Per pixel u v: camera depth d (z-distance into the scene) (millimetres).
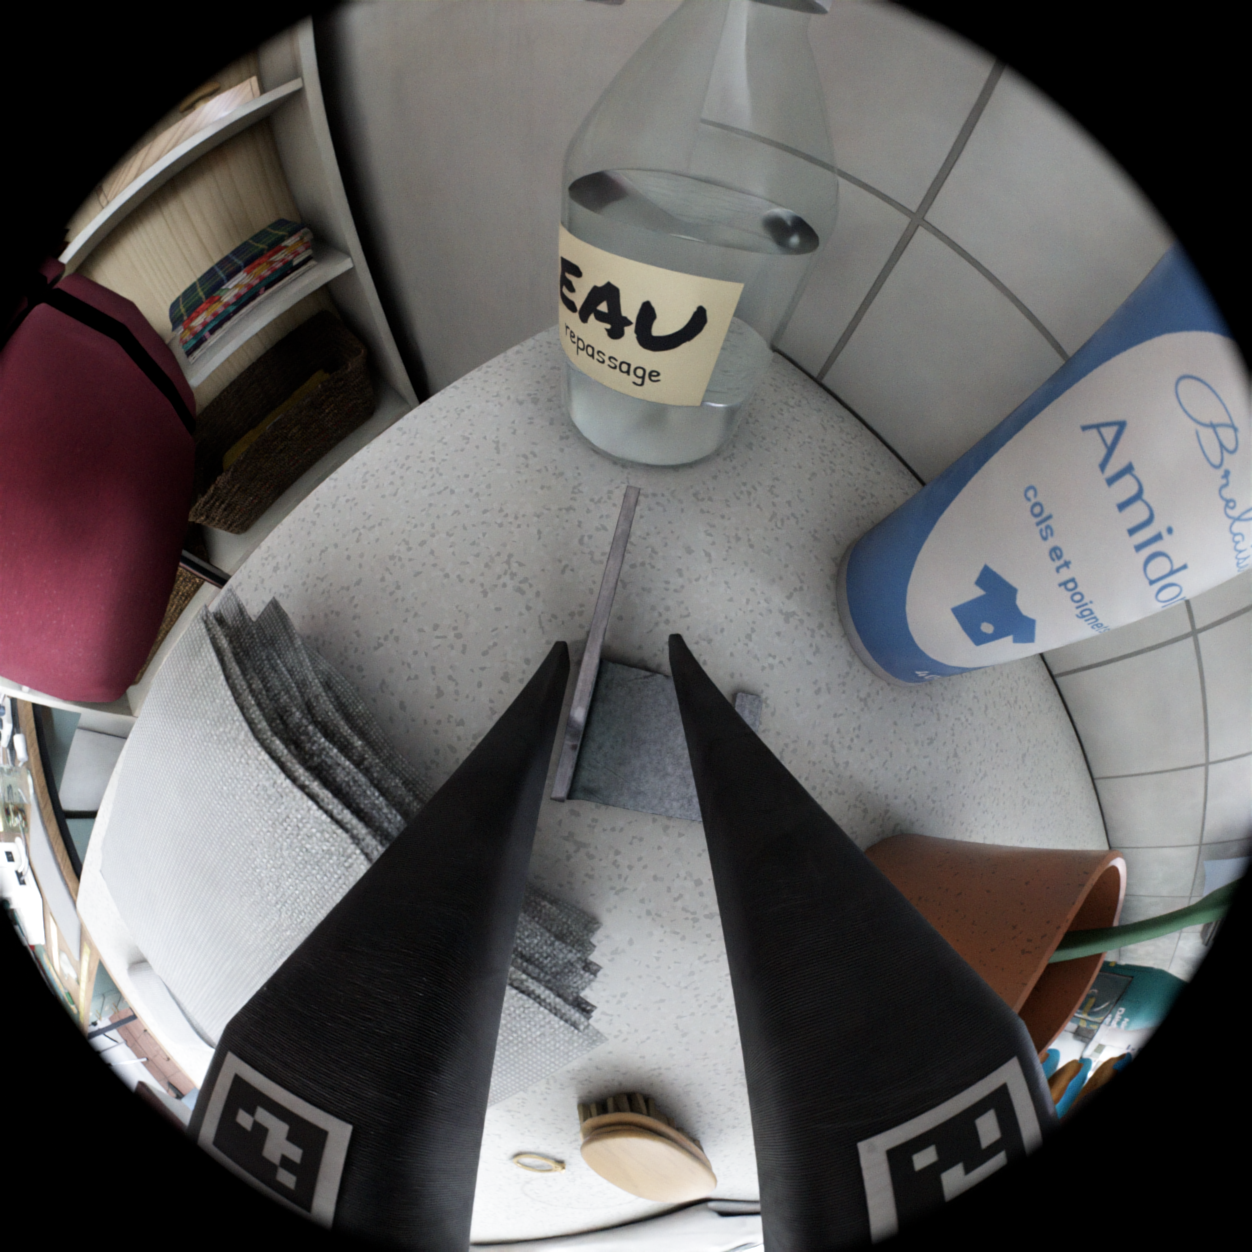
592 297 87
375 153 203
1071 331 57
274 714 79
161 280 193
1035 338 73
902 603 112
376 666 128
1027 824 130
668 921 115
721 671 138
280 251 270
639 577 143
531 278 276
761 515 154
